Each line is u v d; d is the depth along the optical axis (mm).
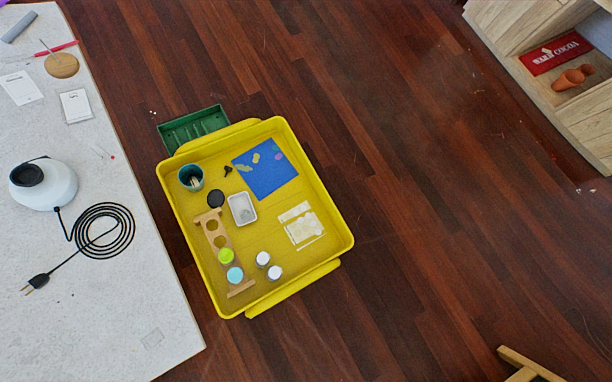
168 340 633
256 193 894
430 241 1683
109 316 633
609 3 1665
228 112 1781
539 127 2024
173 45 1878
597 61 2103
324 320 1488
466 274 1649
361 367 1444
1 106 745
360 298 1541
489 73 2121
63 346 610
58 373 598
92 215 691
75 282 645
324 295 1524
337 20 2104
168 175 882
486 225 1754
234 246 843
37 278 627
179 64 1841
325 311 1501
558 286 1692
